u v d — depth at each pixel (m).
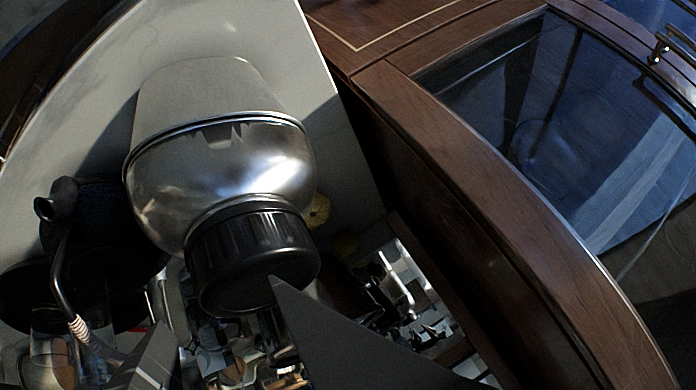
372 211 0.620
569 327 0.164
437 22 0.340
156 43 0.187
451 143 0.253
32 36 0.500
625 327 0.143
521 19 0.308
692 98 0.183
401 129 0.281
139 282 0.251
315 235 0.450
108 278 0.212
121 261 0.216
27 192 0.189
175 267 0.420
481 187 0.227
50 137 0.177
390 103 0.295
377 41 0.352
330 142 0.393
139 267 0.236
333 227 0.586
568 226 0.193
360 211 0.592
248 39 0.230
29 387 0.279
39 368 0.312
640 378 0.121
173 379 0.063
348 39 0.372
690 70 0.194
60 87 0.157
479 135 0.252
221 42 0.219
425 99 0.285
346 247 0.590
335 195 0.500
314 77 0.299
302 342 0.051
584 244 0.183
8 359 0.305
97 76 0.174
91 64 0.164
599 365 0.140
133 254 0.220
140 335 0.526
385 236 0.651
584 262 0.175
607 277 0.164
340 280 0.390
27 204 0.196
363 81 0.322
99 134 0.210
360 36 0.368
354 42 0.365
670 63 0.210
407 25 0.353
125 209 0.212
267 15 0.221
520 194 0.214
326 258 0.415
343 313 0.345
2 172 0.157
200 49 0.213
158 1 0.163
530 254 0.193
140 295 0.416
